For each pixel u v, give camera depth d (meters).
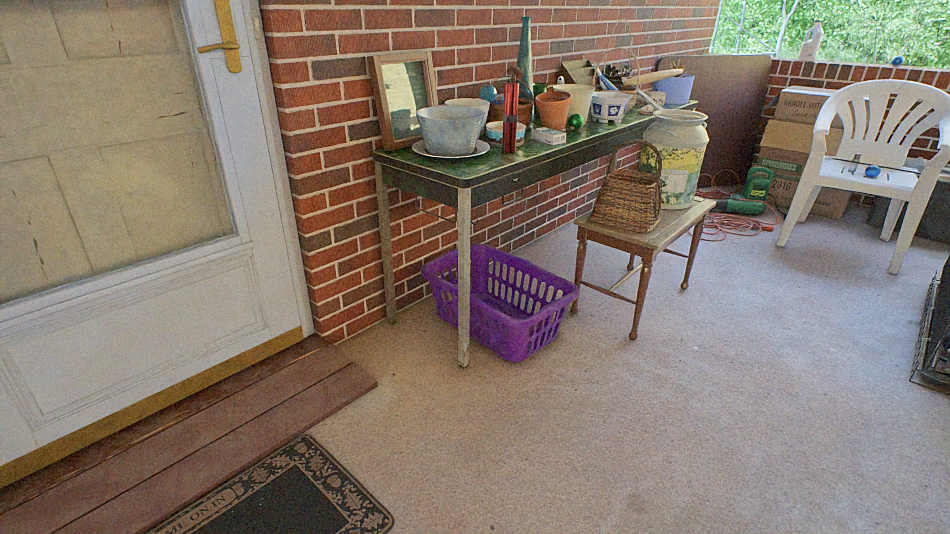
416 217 2.073
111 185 1.280
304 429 1.569
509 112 1.667
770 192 3.374
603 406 1.687
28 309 1.214
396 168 1.695
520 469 1.457
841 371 1.861
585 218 1.980
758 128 3.315
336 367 1.787
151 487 1.350
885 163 2.753
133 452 1.427
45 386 1.301
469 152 1.698
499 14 2.048
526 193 2.628
